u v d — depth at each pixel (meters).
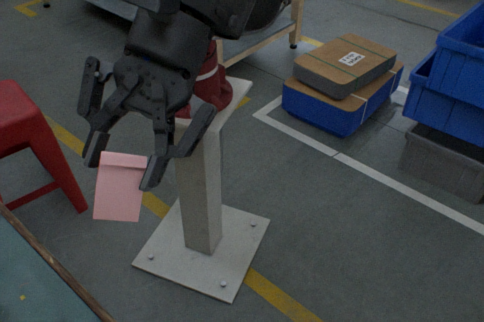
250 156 1.866
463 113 1.579
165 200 1.674
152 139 1.951
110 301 1.355
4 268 0.572
